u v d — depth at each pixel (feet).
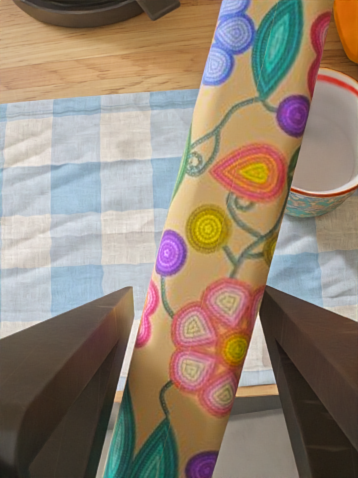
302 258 1.218
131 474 0.398
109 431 1.630
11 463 0.223
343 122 1.178
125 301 0.442
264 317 0.457
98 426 0.367
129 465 0.398
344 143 1.218
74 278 1.240
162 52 1.358
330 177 1.224
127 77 1.348
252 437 1.480
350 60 1.322
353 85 1.060
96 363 0.357
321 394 0.305
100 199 1.278
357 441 0.248
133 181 1.282
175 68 1.345
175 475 0.397
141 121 1.315
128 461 0.398
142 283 1.228
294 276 1.210
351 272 1.204
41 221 1.276
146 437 0.398
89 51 1.372
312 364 0.322
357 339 0.318
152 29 1.375
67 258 1.251
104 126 1.319
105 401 0.386
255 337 1.187
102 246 1.252
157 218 1.258
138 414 0.398
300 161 1.237
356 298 1.190
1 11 1.423
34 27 1.402
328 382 0.292
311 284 1.204
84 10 1.318
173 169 1.282
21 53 1.386
